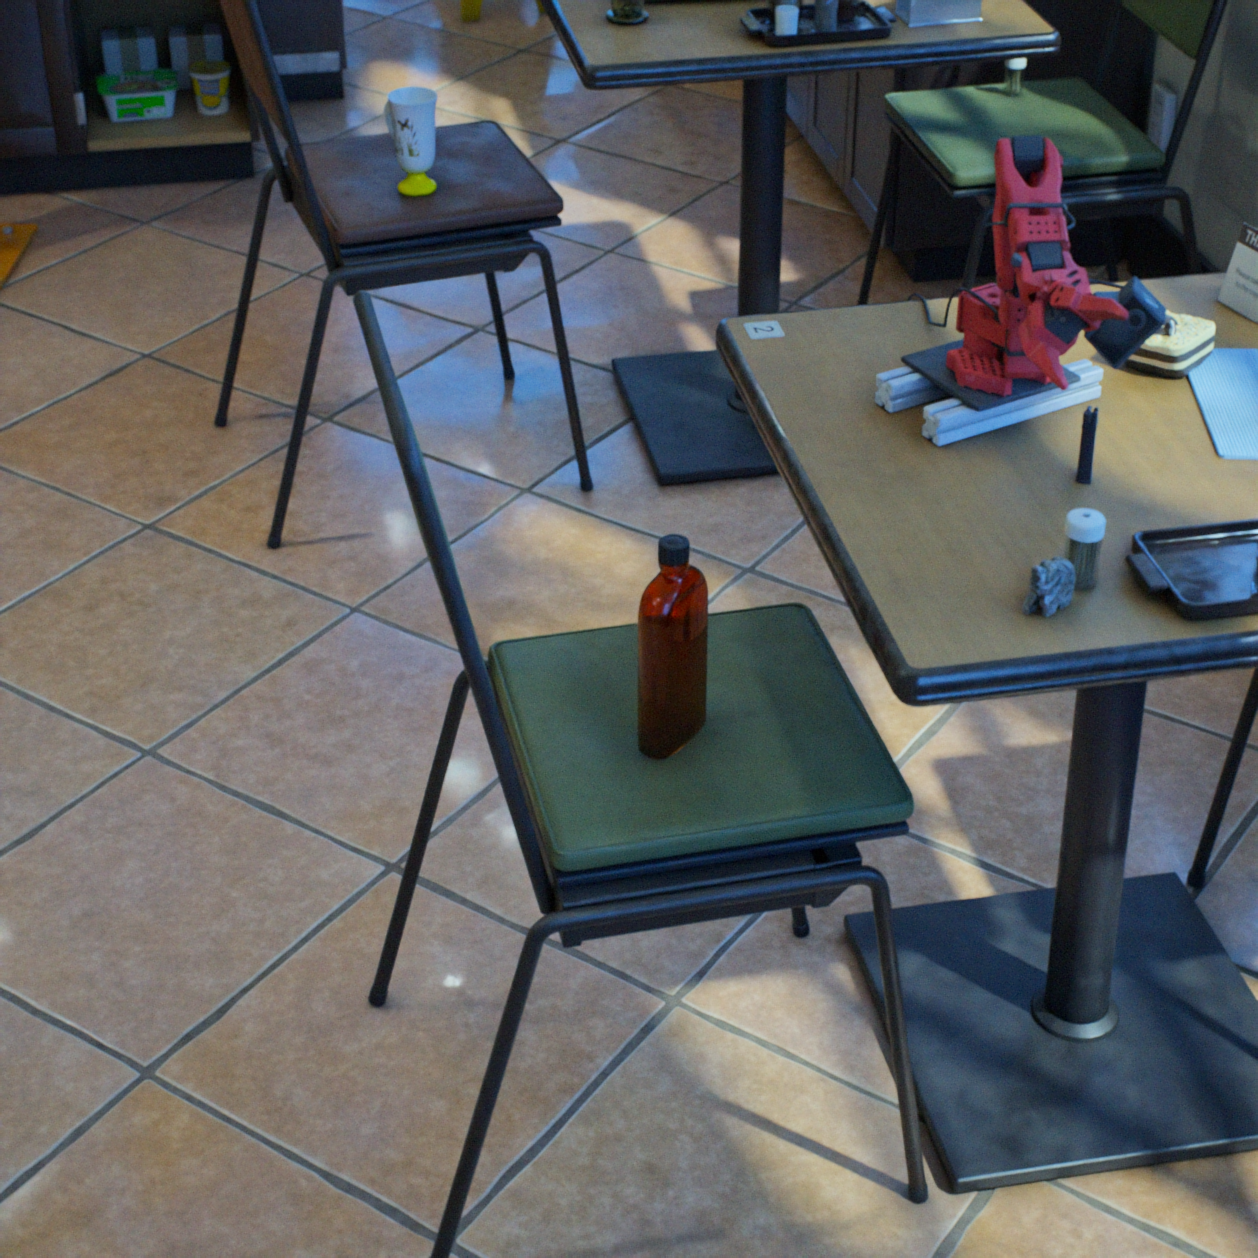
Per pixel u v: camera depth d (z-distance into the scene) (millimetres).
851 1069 2655
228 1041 2695
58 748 3198
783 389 2442
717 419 3995
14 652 3407
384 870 2970
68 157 4922
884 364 2493
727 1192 2494
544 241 4733
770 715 2384
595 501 3800
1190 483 2264
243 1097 2617
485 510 3773
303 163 3459
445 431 4012
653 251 4689
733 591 3556
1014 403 2361
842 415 2390
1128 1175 2518
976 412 2337
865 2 3527
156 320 4398
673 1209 2473
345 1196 2489
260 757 3180
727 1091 2624
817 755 2324
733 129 5290
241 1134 2568
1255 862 2985
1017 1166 2492
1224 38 4130
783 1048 2686
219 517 3751
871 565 2130
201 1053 2678
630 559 3639
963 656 1999
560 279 4574
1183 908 2864
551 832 2231
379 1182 2506
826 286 4540
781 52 3382
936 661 1992
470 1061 2666
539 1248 2427
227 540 3688
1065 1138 2528
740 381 2487
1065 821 2565
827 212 4865
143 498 3805
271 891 2930
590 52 3382
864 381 2458
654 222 4822
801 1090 2626
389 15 6000
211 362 4244
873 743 2356
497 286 4540
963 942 2807
